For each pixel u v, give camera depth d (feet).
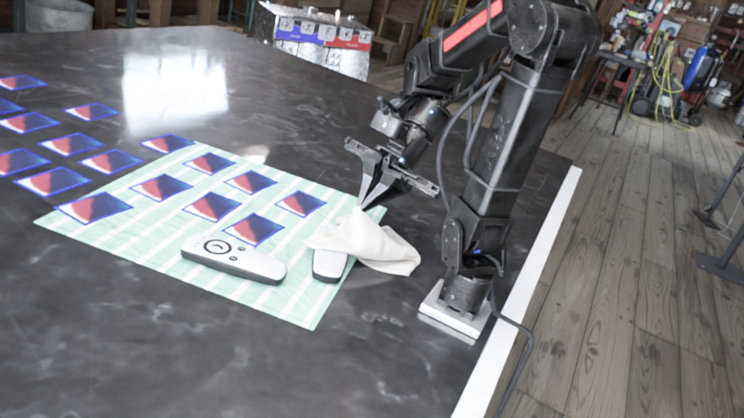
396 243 2.726
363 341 2.190
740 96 31.129
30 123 3.110
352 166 3.745
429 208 3.459
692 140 21.490
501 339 2.450
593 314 7.949
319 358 2.044
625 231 11.149
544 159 5.032
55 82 3.731
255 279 2.318
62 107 3.408
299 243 2.706
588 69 21.931
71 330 1.863
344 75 5.912
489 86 2.179
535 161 4.907
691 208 13.646
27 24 10.264
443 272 2.815
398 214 3.273
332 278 2.439
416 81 2.683
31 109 3.274
